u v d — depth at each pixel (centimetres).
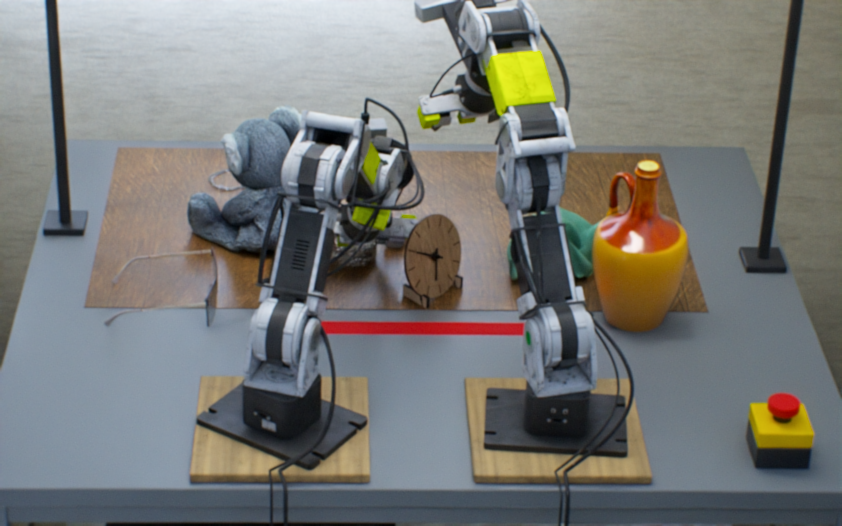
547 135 251.3
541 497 249.1
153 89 351.2
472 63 263.0
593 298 288.5
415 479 249.6
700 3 343.5
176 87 351.0
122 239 299.3
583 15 344.5
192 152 324.6
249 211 293.6
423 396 265.6
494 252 299.2
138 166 319.8
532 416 253.5
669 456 255.5
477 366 272.3
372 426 259.3
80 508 248.7
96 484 246.8
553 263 253.8
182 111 353.3
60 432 256.2
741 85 351.1
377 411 262.3
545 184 252.5
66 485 246.5
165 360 271.3
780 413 251.5
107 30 345.7
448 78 350.3
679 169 324.7
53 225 300.2
